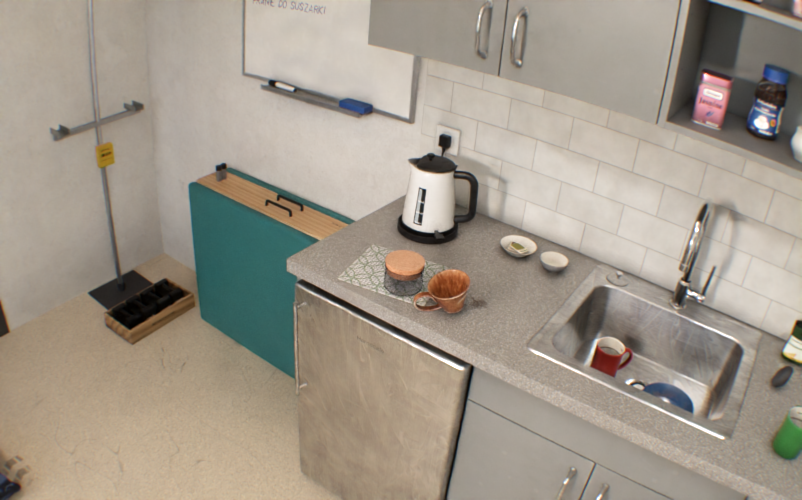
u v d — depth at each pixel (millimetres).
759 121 1272
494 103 1875
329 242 1843
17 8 2174
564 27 1338
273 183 2632
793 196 1427
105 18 2562
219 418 2433
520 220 1984
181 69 2721
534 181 1900
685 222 1652
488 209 2040
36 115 2467
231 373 2663
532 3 1359
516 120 1854
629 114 1331
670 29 1194
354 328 1696
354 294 1643
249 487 2160
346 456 1971
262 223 2376
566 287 1733
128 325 2747
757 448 1225
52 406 2357
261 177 2664
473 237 1930
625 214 1758
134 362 2652
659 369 1718
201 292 2855
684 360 1679
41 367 2542
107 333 2796
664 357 1715
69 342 2709
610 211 1784
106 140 2843
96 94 2540
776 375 1399
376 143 2222
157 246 3371
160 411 2425
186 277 3241
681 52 1212
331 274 1703
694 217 1630
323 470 2093
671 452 1244
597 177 1768
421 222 1855
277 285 2469
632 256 1794
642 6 1210
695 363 1661
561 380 1404
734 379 1429
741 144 1223
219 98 2635
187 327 2896
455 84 1928
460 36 1505
